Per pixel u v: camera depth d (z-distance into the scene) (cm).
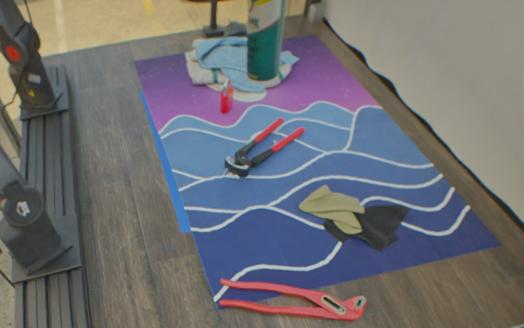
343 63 89.5
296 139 74.2
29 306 52.6
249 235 62.0
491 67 61.4
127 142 75.8
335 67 88.5
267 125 76.8
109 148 75.1
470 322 52.8
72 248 56.6
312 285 56.9
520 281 55.9
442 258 58.5
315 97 81.9
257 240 61.4
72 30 268.6
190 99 82.9
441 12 67.9
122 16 276.6
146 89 86.0
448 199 65.0
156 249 61.4
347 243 60.4
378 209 62.9
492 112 62.2
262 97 82.4
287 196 66.1
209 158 71.9
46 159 69.7
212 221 63.7
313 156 71.4
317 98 81.7
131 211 65.8
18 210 44.2
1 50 65.4
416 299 55.1
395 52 80.9
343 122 76.9
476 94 64.6
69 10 287.0
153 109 81.4
